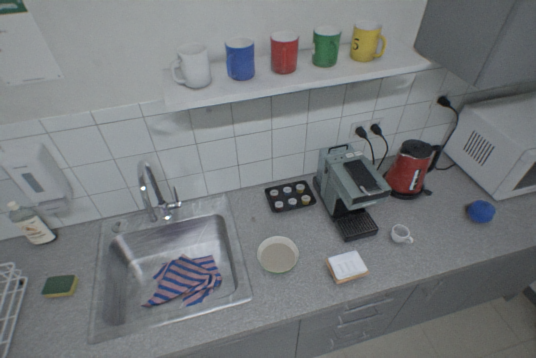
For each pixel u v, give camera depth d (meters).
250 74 0.886
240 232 1.245
